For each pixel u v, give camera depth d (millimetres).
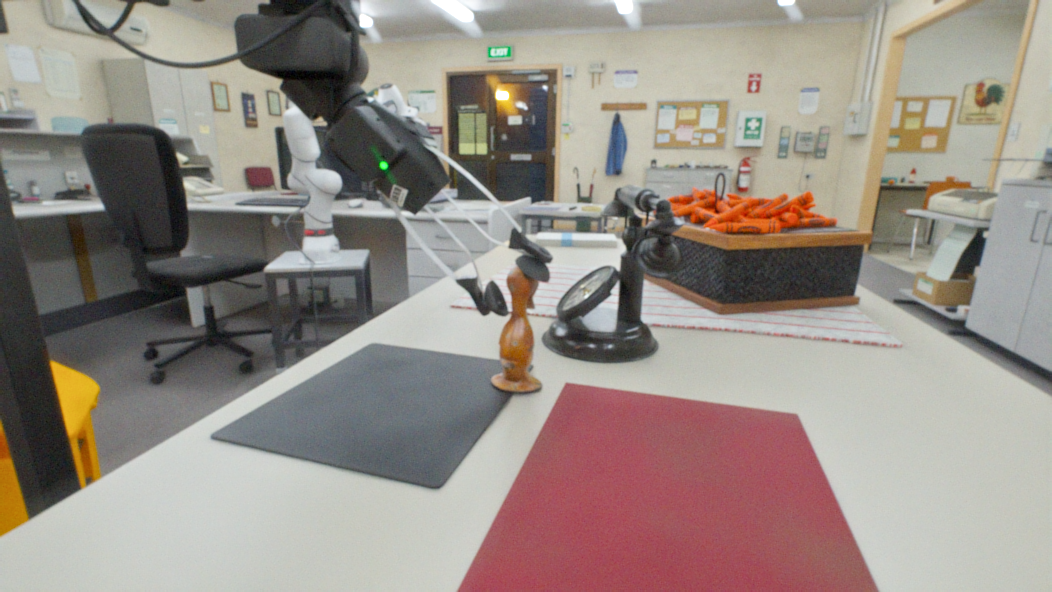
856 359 608
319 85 431
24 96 4473
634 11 5788
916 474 385
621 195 641
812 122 6215
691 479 369
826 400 502
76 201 2556
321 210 2158
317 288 3308
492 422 454
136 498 348
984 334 2693
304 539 313
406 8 5768
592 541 308
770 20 6030
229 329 2903
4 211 496
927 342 668
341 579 283
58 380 1293
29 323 522
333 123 448
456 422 448
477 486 365
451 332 687
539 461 389
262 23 369
